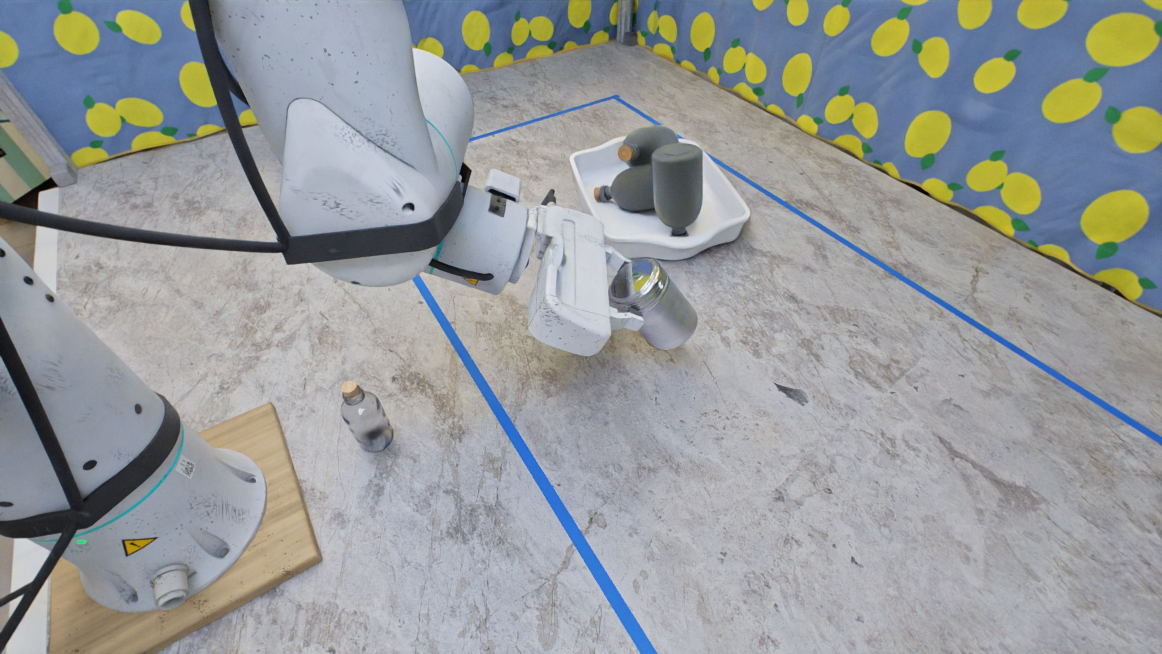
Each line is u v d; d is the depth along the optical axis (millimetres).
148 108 998
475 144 1059
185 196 927
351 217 328
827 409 635
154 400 424
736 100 1205
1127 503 558
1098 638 472
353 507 548
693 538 529
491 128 1105
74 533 368
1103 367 683
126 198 921
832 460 589
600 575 504
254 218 885
